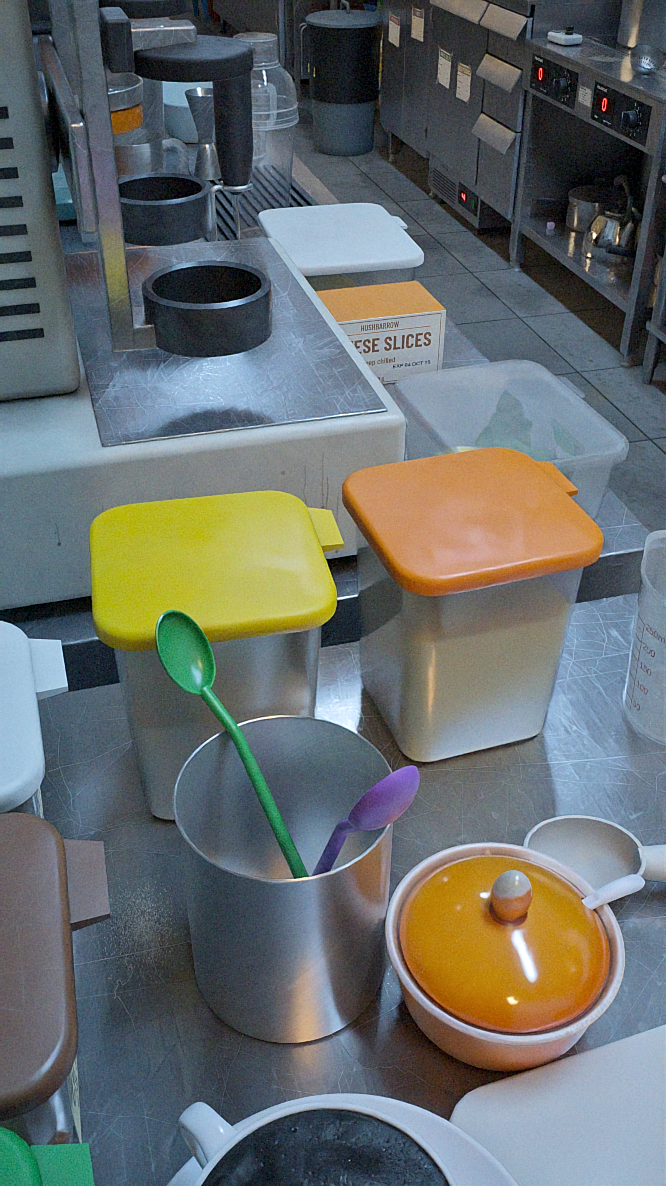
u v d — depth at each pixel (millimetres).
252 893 408
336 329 795
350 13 4506
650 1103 428
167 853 550
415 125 4215
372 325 950
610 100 2819
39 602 692
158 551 525
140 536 535
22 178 619
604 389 2908
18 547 664
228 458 668
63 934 349
